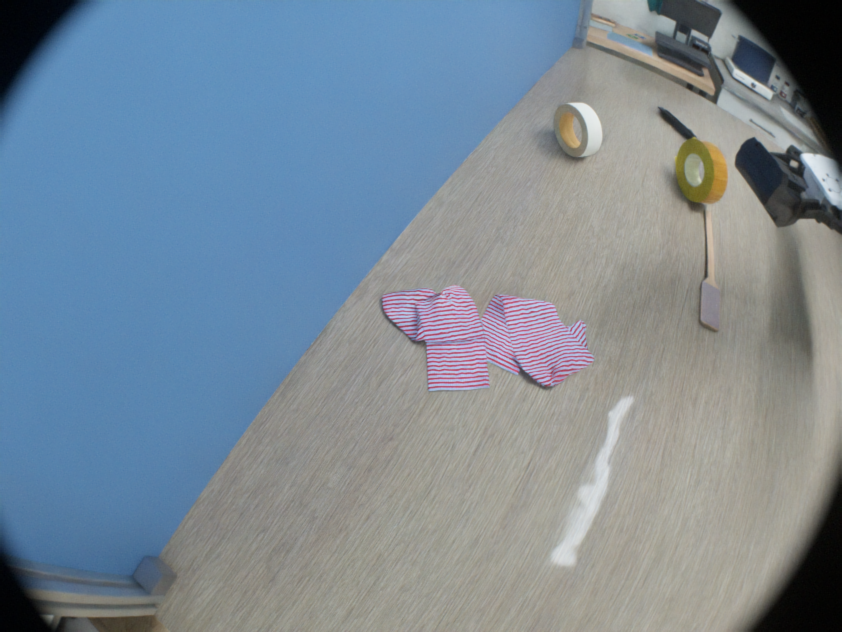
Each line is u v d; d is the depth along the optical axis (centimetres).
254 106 28.3
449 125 61.8
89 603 25.3
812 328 53.3
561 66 102.6
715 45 137.3
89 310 23.0
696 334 54.3
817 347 51.0
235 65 24.2
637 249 63.2
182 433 38.1
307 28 27.7
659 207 68.9
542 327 55.2
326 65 32.4
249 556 41.4
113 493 30.5
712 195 63.0
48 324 19.9
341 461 47.6
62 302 20.5
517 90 83.8
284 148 34.0
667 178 74.1
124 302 25.9
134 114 19.4
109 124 18.2
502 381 52.2
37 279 18.0
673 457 45.0
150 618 99.2
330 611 38.1
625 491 43.6
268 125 30.8
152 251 26.5
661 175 74.5
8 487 18.2
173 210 26.6
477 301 58.5
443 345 54.8
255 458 47.8
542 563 40.1
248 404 47.8
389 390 52.1
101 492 28.9
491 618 37.1
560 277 60.3
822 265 62.1
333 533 43.1
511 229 65.5
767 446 43.4
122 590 30.6
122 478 31.3
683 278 59.9
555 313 55.7
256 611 37.7
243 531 43.0
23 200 14.9
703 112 95.3
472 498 44.8
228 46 22.6
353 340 55.9
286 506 44.7
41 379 20.4
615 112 88.2
